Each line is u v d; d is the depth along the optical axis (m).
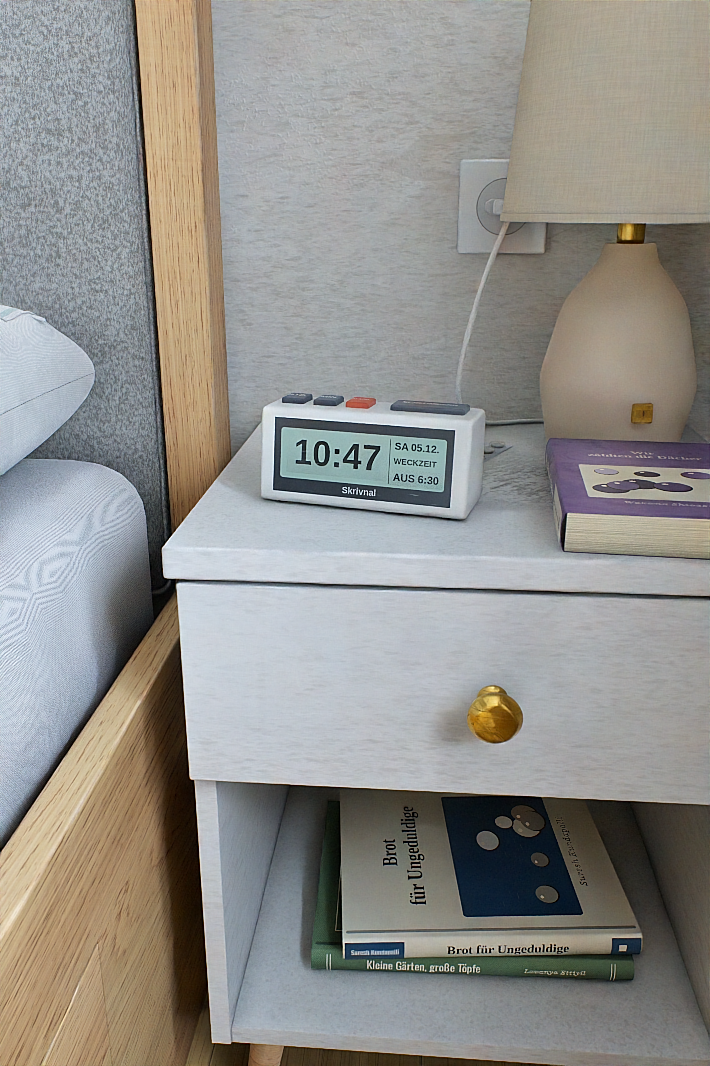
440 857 0.847
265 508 0.637
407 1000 0.745
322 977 0.767
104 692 0.715
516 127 0.708
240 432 0.950
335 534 0.587
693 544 0.543
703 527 0.539
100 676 0.703
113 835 0.598
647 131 0.625
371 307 0.897
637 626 0.558
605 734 0.585
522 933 0.758
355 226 0.873
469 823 0.893
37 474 0.769
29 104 0.782
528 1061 0.707
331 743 0.603
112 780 0.593
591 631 0.562
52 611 0.609
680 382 0.726
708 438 0.913
